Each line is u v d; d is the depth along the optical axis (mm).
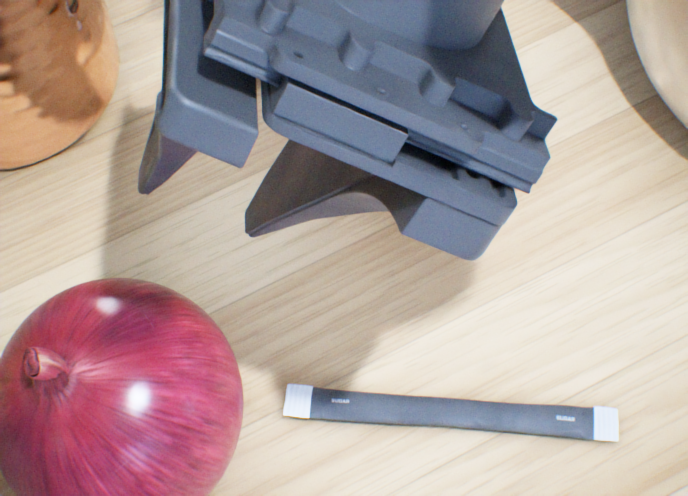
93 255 580
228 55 338
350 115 341
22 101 571
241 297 569
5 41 549
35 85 569
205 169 599
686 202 585
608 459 531
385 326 561
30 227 587
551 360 552
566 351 553
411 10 351
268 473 532
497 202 355
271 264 576
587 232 579
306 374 551
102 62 595
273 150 603
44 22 554
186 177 597
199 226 585
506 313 562
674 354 552
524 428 532
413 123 342
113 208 590
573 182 591
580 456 532
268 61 338
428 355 554
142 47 631
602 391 545
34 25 552
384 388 548
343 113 340
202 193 593
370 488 528
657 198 586
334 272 573
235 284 572
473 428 535
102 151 604
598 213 583
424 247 578
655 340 555
